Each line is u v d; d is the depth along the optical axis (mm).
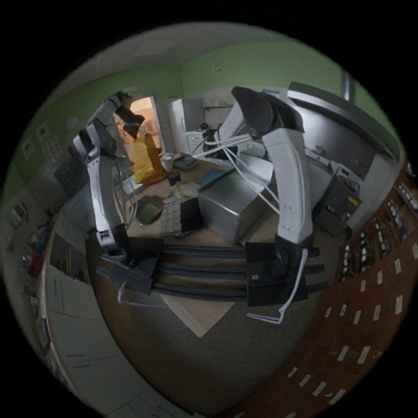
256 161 347
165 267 349
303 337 654
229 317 944
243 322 900
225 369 616
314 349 397
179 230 433
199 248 374
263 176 370
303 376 227
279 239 220
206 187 359
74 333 286
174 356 712
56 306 279
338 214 1116
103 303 984
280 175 167
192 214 424
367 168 465
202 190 351
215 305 299
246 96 104
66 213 1066
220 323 916
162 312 991
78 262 1167
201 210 408
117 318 899
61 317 264
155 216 501
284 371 423
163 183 684
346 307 405
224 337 830
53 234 629
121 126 2386
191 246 380
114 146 203
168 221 470
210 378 555
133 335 807
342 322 345
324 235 1330
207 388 470
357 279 440
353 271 675
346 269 787
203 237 433
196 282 342
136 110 2349
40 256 354
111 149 194
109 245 244
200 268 336
